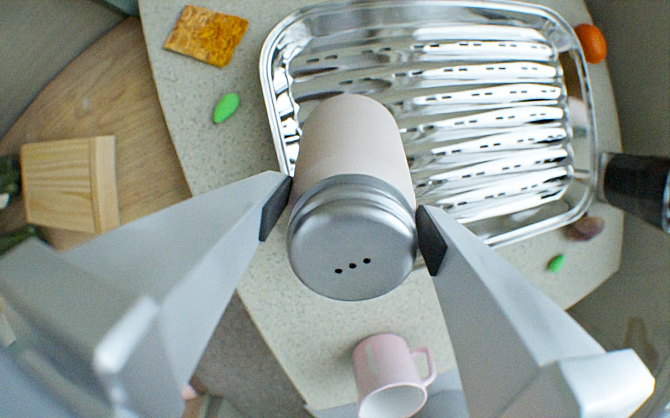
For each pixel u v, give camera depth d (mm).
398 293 288
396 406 254
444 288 70
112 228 290
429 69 231
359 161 91
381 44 225
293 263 82
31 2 105
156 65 220
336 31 219
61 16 160
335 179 83
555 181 267
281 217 262
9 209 285
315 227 74
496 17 210
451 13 208
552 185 264
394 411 248
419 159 251
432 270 77
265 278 276
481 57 231
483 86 237
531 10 196
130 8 210
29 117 254
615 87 270
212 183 251
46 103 254
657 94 189
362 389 236
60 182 250
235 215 59
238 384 1357
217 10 211
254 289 279
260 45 223
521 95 238
